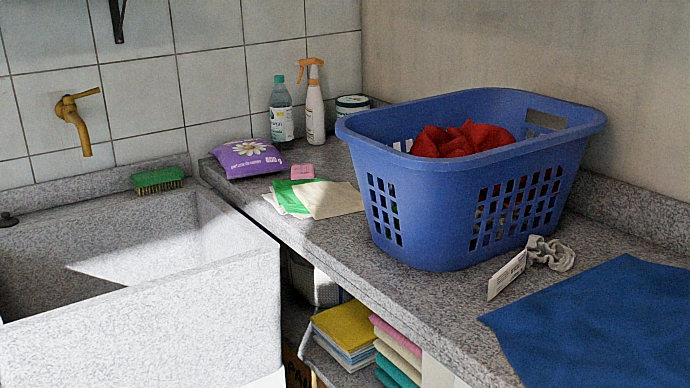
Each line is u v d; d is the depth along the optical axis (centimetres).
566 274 123.2
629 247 132.3
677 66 122.9
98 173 172.1
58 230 161.2
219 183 177.5
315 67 191.0
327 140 200.9
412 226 120.9
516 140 151.4
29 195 164.4
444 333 106.9
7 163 161.4
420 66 185.2
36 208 166.3
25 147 162.5
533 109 154.3
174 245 179.1
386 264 128.5
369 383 162.0
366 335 167.3
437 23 175.2
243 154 174.0
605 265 124.7
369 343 166.7
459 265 124.6
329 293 188.9
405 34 187.5
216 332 143.2
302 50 195.9
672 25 121.9
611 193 139.1
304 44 195.6
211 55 181.0
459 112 150.7
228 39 182.2
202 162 185.7
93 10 161.1
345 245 136.4
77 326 124.8
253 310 146.7
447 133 143.9
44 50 158.0
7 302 159.4
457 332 107.1
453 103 149.3
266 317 149.5
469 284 120.8
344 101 199.9
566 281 120.4
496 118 153.3
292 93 198.6
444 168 109.0
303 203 153.4
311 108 192.8
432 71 181.4
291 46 193.5
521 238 131.8
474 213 119.3
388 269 126.7
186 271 136.3
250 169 172.5
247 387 161.3
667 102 126.2
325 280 187.1
